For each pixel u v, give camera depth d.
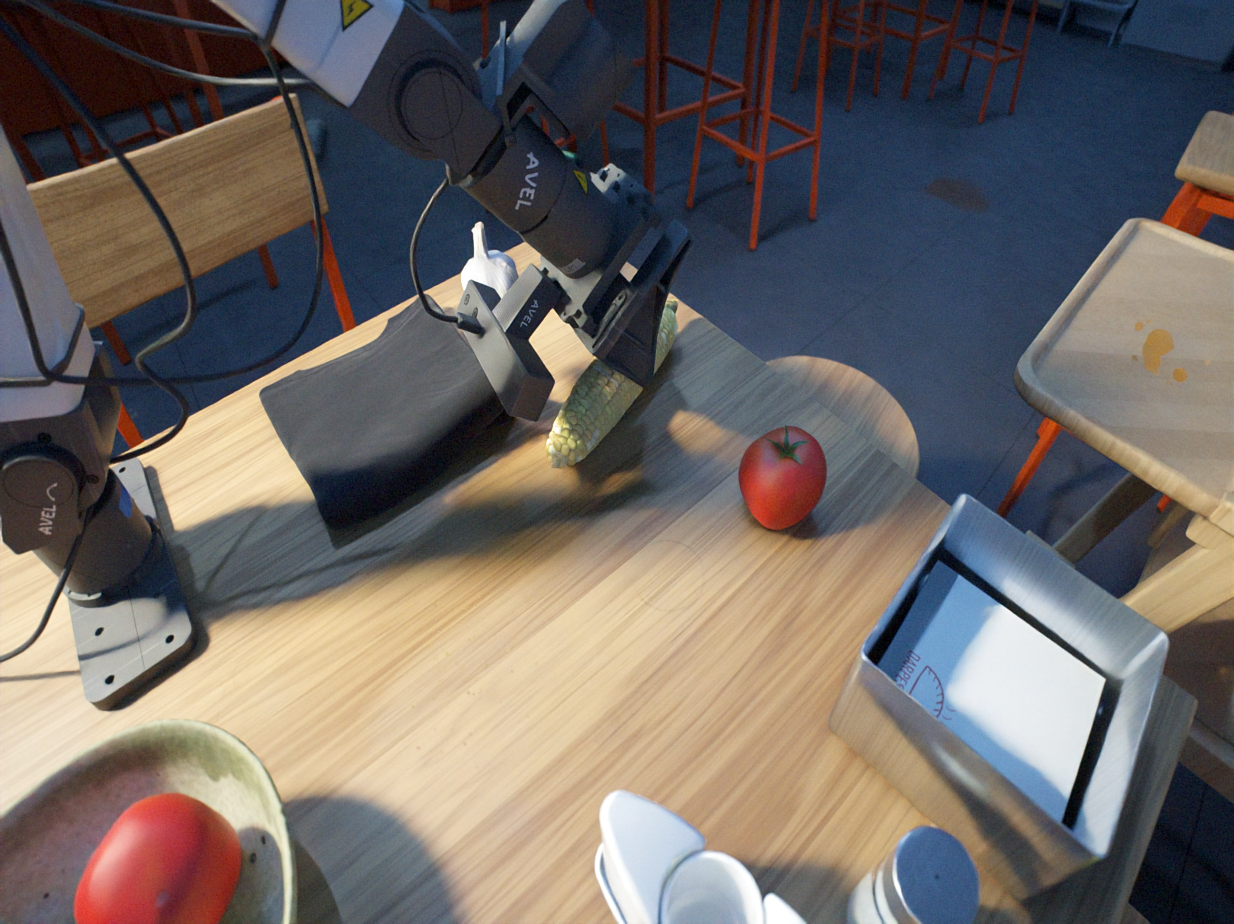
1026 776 0.315
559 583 0.433
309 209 0.912
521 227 0.410
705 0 4.533
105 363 0.371
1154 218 2.428
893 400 0.991
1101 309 0.605
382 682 0.384
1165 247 0.693
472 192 0.386
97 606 0.398
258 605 0.416
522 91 0.369
